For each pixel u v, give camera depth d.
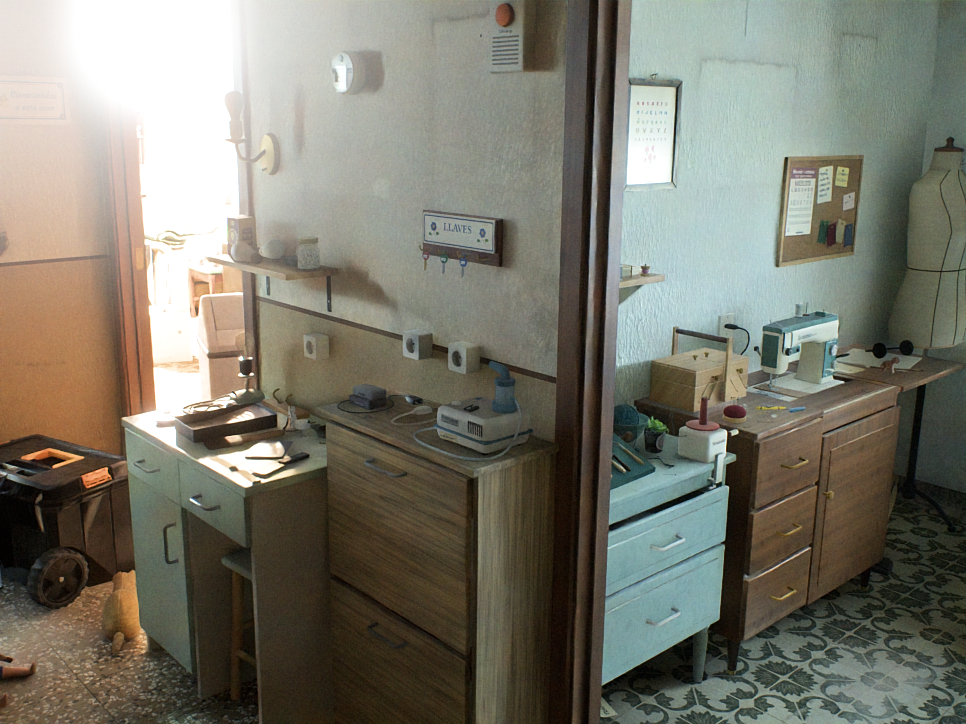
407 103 2.381
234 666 2.752
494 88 2.147
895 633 3.188
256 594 2.414
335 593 2.474
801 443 2.890
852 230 3.804
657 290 3.047
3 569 3.428
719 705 2.781
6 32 3.567
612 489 2.452
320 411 2.385
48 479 3.294
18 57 3.609
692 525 2.643
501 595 2.116
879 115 3.804
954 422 4.196
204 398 4.494
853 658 3.036
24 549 3.334
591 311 2.048
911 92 3.949
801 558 3.023
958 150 3.770
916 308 3.846
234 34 2.920
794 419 2.853
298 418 2.854
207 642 2.754
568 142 1.991
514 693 2.206
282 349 3.012
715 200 3.169
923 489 4.331
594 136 1.957
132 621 3.061
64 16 3.691
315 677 2.588
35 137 3.699
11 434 3.836
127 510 3.492
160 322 6.508
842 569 3.224
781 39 3.258
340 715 2.548
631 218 2.898
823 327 3.281
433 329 2.436
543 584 2.206
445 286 2.376
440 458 2.052
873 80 3.723
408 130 2.393
